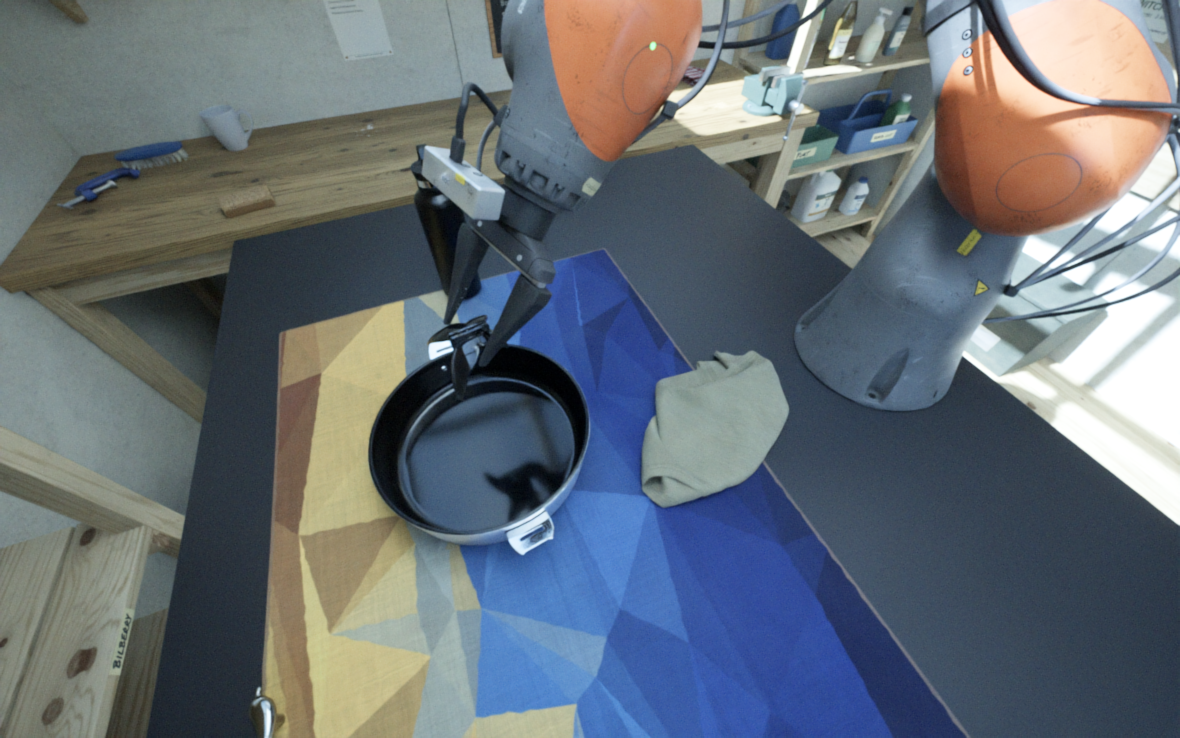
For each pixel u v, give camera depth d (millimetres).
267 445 641
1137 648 469
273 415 674
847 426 648
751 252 919
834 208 2412
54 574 581
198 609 505
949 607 496
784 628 484
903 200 2277
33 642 535
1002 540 542
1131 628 480
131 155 1186
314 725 436
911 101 2105
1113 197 386
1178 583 508
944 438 633
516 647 476
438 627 488
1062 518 558
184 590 518
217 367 738
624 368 722
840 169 2487
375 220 1015
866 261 620
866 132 1946
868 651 469
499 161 379
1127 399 1701
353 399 690
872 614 491
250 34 1227
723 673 459
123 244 990
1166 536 542
